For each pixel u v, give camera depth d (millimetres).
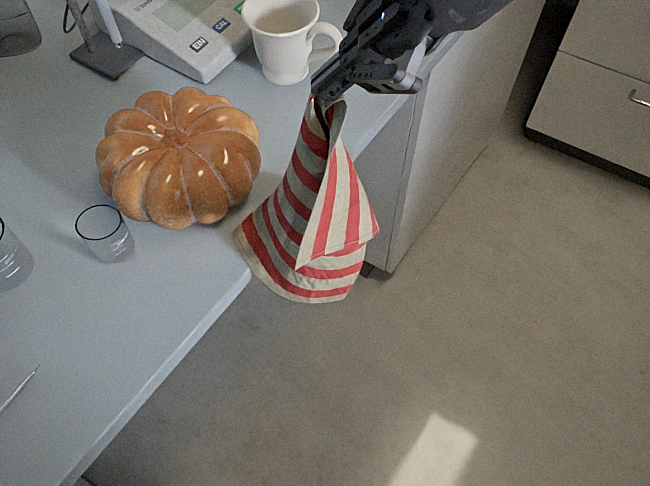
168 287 722
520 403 1540
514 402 1541
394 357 1604
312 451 1480
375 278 1729
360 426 1511
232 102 882
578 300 1690
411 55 415
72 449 625
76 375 666
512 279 1725
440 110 1177
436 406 1536
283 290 731
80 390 657
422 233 1809
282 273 711
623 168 1882
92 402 650
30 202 789
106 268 736
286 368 1590
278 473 1455
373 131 865
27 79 907
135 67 920
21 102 882
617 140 1731
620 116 1667
